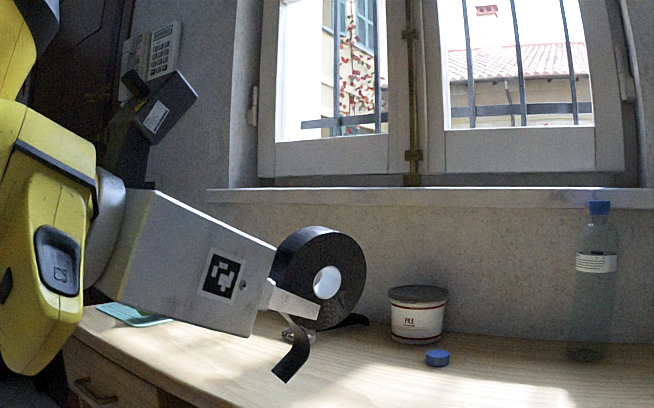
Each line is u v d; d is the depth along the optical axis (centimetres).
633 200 49.4
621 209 50.8
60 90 147.6
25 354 14.1
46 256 14.7
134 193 21.0
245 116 97.7
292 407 41.4
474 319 65.6
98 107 126.4
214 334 64.9
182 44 104.0
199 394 44.3
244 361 54.1
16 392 165.2
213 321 22.6
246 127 98.1
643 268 51.0
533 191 57.6
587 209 56.1
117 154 22.4
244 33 96.1
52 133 17.7
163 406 50.2
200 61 99.7
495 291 63.8
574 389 40.2
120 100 112.1
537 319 60.0
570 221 57.6
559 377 44.2
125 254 19.2
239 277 23.9
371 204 71.7
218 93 95.9
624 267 52.7
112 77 121.2
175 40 102.9
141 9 116.7
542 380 44.2
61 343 14.5
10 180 14.9
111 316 69.3
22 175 15.4
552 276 59.0
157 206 19.8
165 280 20.3
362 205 72.8
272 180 100.1
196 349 57.4
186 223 21.2
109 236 19.9
